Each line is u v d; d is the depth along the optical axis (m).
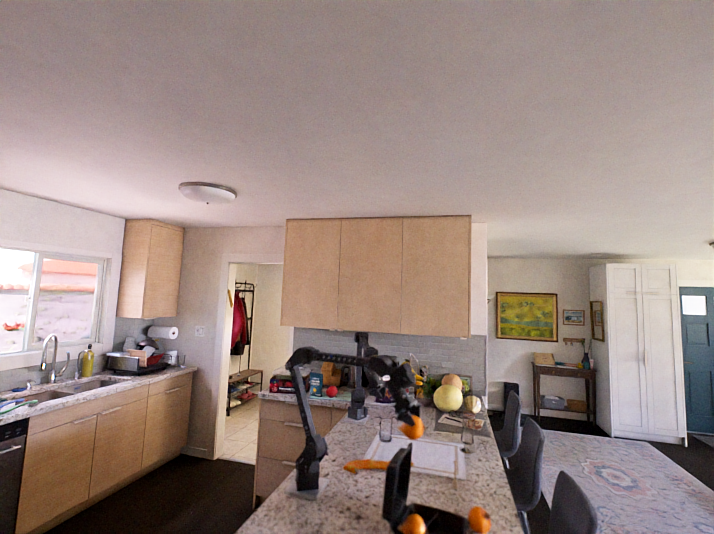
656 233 3.350
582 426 4.958
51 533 2.440
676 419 4.426
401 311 2.936
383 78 1.123
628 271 4.731
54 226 2.976
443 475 1.625
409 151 1.677
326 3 0.842
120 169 2.087
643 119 1.312
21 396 2.650
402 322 2.924
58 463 2.462
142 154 1.839
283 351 5.775
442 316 2.847
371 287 3.024
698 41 0.918
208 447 3.606
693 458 4.039
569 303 5.433
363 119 1.389
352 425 2.218
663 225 3.010
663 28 0.880
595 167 1.789
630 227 3.134
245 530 1.207
